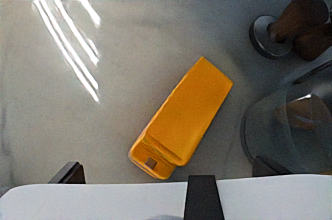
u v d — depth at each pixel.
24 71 0.179
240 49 0.322
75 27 0.218
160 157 0.220
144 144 0.215
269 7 0.363
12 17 0.170
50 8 0.201
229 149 0.288
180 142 0.204
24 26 0.181
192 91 0.229
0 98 0.158
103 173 0.213
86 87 0.218
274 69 0.344
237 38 0.323
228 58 0.311
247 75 0.320
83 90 0.216
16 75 0.173
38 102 0.186
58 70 0.203
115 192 0.053
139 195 0.053
